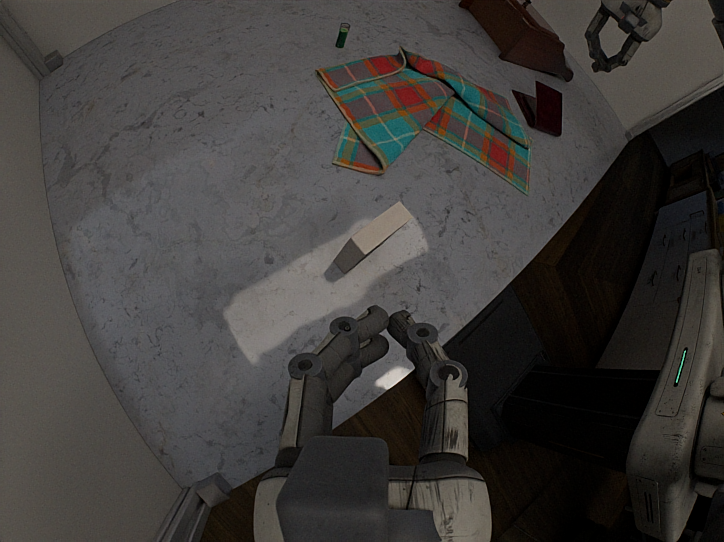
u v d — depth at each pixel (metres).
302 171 0.346
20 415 0.101
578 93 0.610
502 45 0.514
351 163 0.360
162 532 0.152
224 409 0.278
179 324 0.282
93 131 0.280
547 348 1.309
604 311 1.500
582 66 0.684
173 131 0.313
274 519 0.075
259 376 0.295
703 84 0.349
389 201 0.367
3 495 0.056
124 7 0.282
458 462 0.101
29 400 0.116
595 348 1.424
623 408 0.472
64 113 0.267
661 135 2.386
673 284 1.169
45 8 0.172
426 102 0.396
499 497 1.105
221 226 0.312
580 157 0.521
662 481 0.176
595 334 1.440
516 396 0.859
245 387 0.289
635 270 1.721
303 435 0.107
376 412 1.053
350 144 0.365
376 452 0.050
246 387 0.289
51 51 0.240
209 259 0.303
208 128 0.326
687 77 0.382
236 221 0.317
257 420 0.285
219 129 0.330
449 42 0.480
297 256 0.327
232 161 0.327
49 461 0.104
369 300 0.339
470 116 0.434
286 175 0.341
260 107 0.349
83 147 0.273
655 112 0.544
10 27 0.142
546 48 0.464
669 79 0.437
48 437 0.116
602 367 1.229
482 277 0.382
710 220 1.158
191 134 0.319
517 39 0.445
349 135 0.367
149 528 0.150
